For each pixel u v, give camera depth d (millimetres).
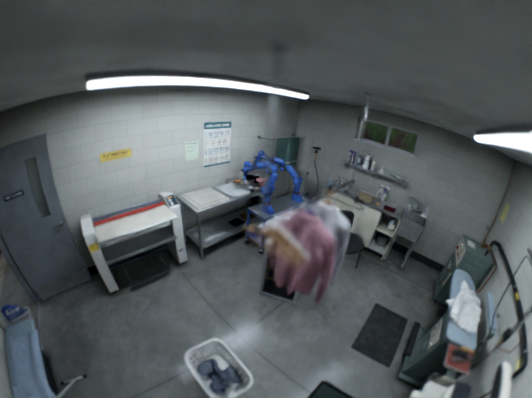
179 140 2669
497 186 1827
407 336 1791
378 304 2329
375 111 3143
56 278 1697
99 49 484
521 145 395
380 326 1999
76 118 1571
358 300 2424
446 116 1229
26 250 1314
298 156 4621
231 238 3537
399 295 2443
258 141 3767
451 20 157
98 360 1233
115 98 1825
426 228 2958
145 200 2611
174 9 325
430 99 892
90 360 1189
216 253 3145
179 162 2800
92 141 1817
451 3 114
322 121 3957
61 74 632
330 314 2234
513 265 1016
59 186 1655
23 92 613
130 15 303
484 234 2106
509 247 1237
